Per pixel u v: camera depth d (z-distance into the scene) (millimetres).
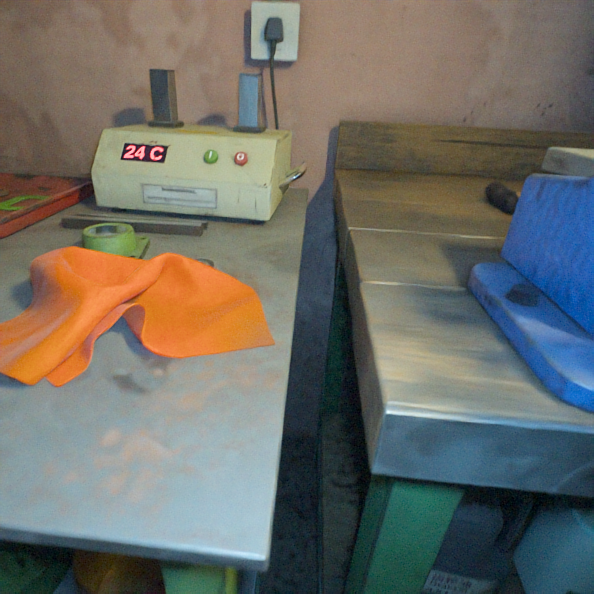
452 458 192
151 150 571
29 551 552
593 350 205
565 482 192
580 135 716
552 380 193
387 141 750
